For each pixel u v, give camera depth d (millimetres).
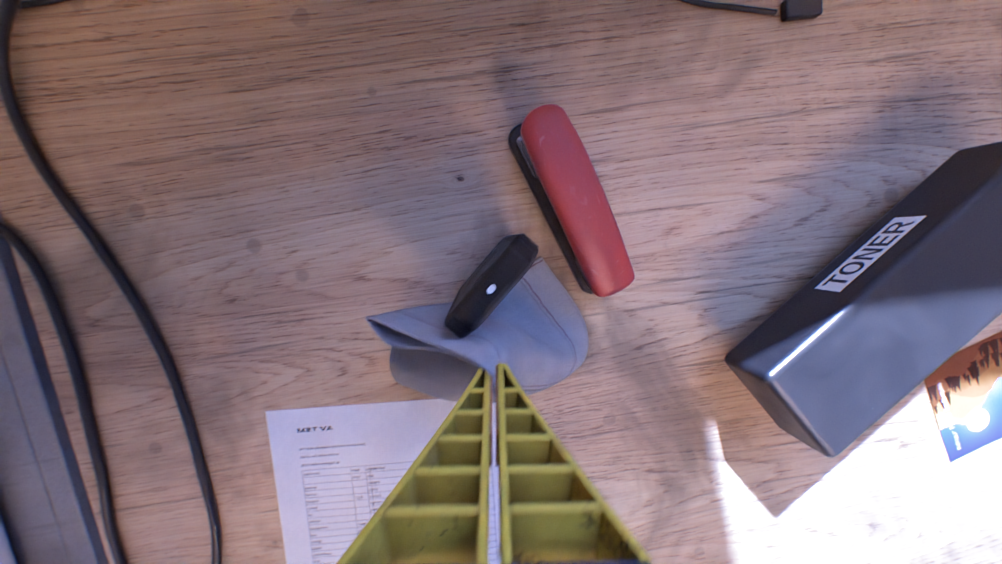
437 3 282
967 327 258
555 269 313
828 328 251
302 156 290
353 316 308
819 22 302
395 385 317
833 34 304
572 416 331
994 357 348
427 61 287
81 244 288
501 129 297
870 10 303
